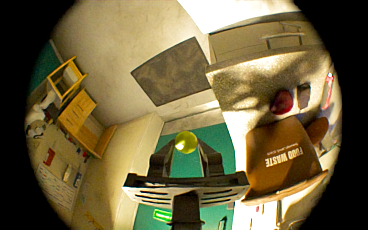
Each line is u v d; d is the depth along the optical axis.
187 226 0.079
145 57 1.078
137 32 0.881
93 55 1.062
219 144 1.039
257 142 0.230
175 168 1.082
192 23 0.786
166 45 0.969
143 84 1.313
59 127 1.093
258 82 0.184
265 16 0.551
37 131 0.618
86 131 1.760
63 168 1.118
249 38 0.342
